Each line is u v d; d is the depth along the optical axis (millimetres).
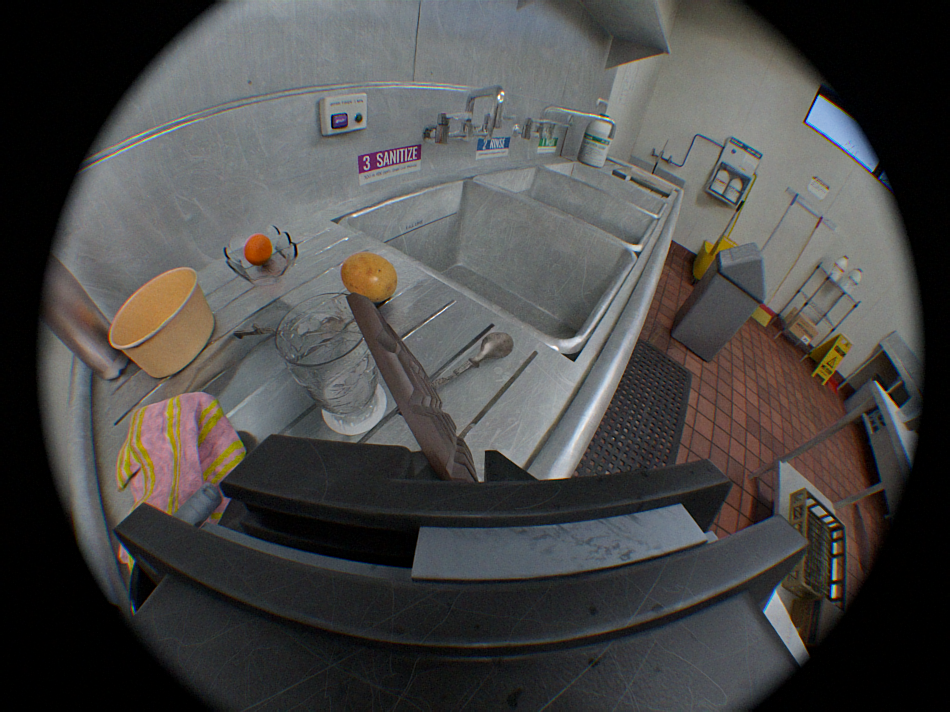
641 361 1598
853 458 1289
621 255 612
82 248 155
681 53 1424
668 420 1350
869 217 1024
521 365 327
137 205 210
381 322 76
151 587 65
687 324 1672
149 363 206
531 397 302
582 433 244
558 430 252
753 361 1850
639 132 2272
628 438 1253
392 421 263
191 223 310
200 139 241
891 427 370
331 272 393
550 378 322
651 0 399
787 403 1599
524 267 815
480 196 750
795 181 1469
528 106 826
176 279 263
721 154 1849
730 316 1425
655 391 1462
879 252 1072
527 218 709
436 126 576
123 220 200
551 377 323
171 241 292
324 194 513
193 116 208
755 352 1944
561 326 832
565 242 686
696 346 1703
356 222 540
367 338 70
